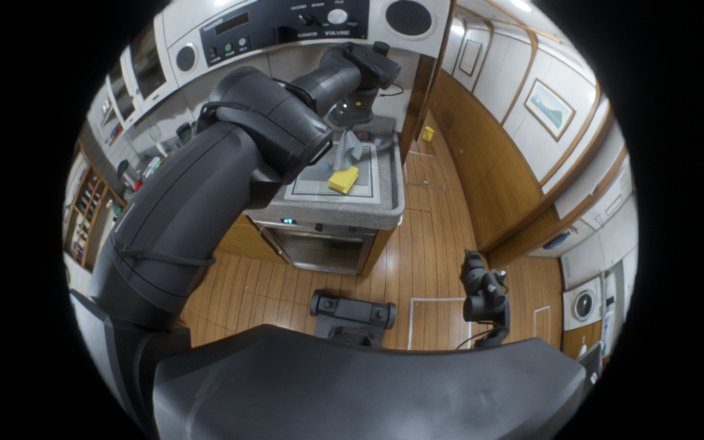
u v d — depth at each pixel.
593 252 0.701
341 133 0.796
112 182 0.481
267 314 1.237
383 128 0.763
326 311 1.097
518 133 0.895
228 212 0.118
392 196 0.631
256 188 0.139
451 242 1.579
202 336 1.061
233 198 0.119
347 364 0.055
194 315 1.134
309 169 0.672
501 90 0.936
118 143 0.422
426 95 0.581
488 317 0.310
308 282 1.377
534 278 1.391
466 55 1.262
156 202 0.065
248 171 0.127
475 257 0.474
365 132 0.786
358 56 0.201
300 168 0.150
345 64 0.194
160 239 0.065
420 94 0.579
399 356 0.061
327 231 0.748
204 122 0.106
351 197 0.620
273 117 0.124
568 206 0.550
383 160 0.716
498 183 1.258
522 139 0.864
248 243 1.023
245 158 0.122
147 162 0.799
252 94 0.111
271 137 0.131
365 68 0.237
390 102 0.649
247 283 1.335
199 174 0.091
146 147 0.728
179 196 0.078
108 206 0.446
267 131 0.128
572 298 0.959
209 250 0.108
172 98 0.476
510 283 1.382
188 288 0.090
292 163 0.145
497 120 1.135
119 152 0.478
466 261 0.489
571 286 1.068
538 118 0.609
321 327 1.079
